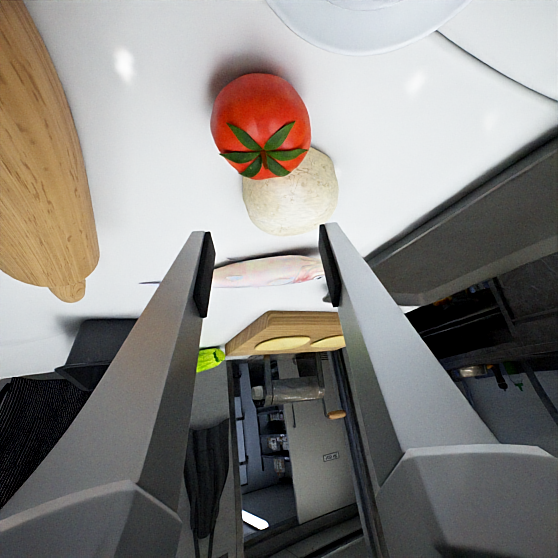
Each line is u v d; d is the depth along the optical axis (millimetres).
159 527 56
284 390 880
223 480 1805
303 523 3123
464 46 186
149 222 283
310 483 3305
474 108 223
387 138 234
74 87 173
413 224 359
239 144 169
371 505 2225
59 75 169
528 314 1728
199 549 1677
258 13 153
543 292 1682
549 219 399
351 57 176
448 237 402
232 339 722
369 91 196
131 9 149
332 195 233
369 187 284
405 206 322
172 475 65
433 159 263
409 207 325
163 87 176
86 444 56
